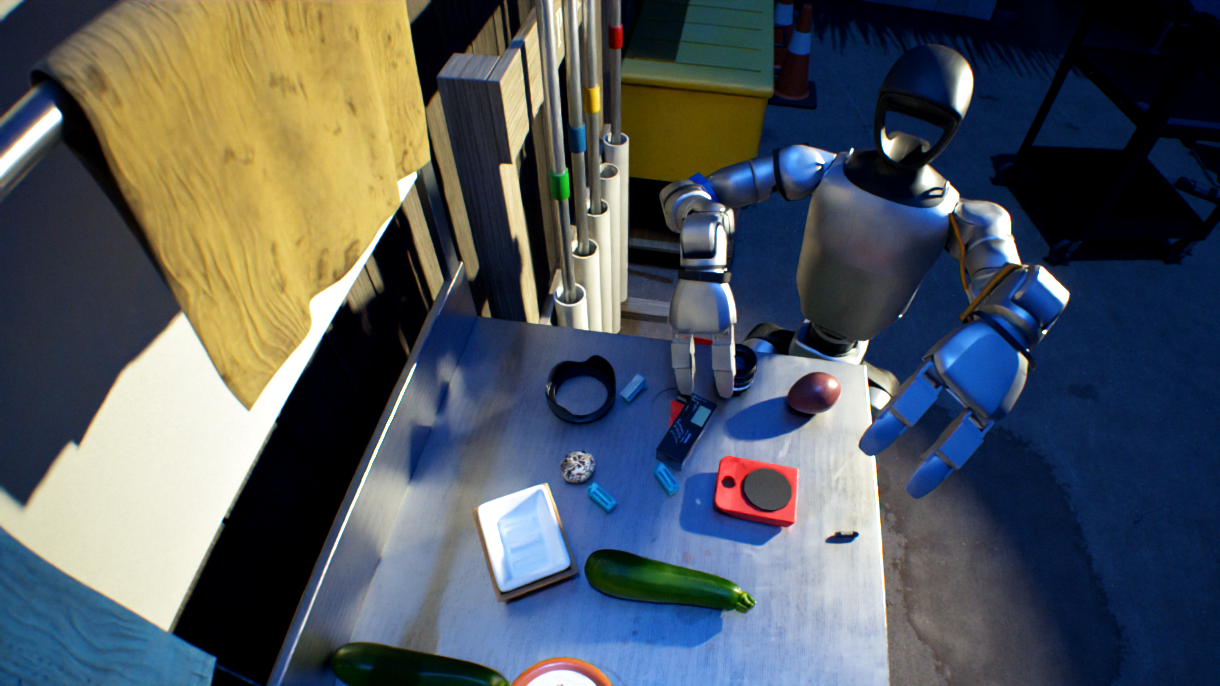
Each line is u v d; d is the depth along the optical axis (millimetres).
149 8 234
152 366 395
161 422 408
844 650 723
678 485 831
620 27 1388
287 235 354
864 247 934
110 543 369
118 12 225
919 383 553
